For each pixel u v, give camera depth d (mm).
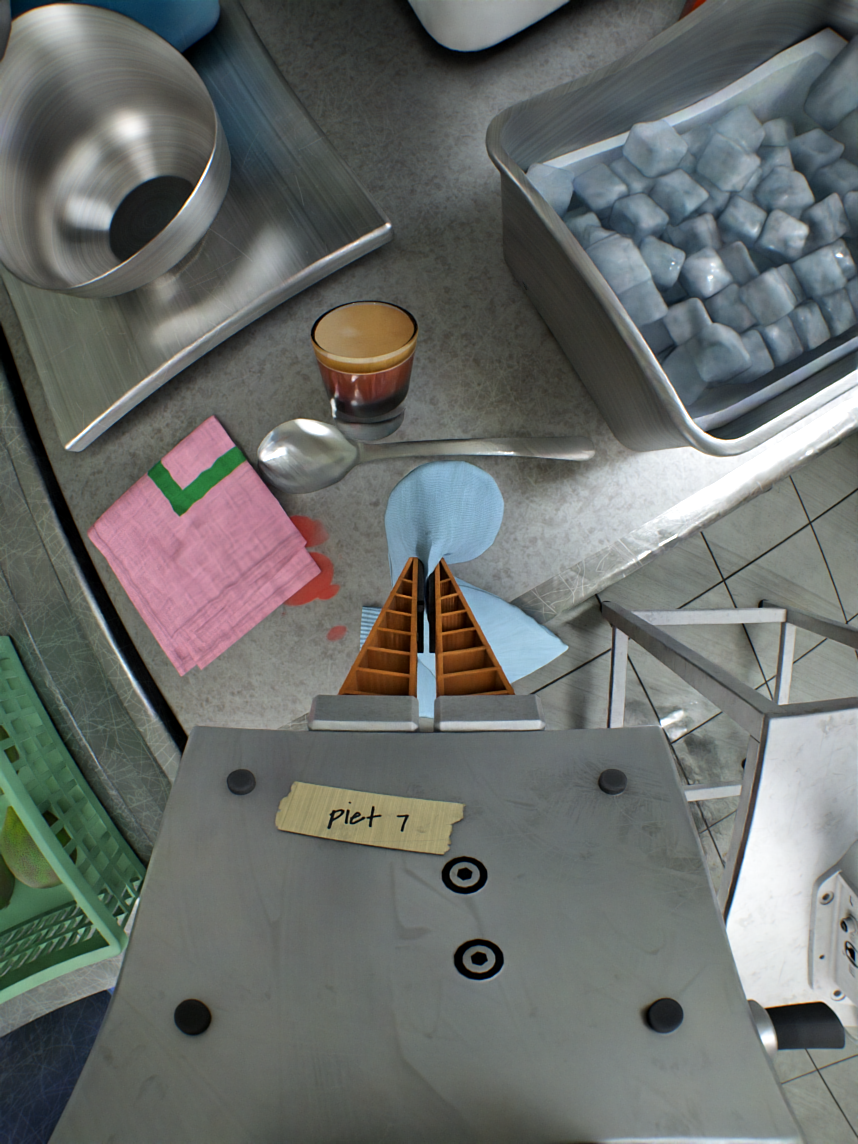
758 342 319
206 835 109
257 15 311
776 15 207
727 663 1192
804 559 1159
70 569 358
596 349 265
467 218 323
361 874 104
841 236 264
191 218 244
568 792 121
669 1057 72
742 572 1170
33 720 380
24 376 346
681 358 323
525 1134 64
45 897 400
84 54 236
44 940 350
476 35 280
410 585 206
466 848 110
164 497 345
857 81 229
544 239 231
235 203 295
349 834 112
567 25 302
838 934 463
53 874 346
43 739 381
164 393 343
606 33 302
